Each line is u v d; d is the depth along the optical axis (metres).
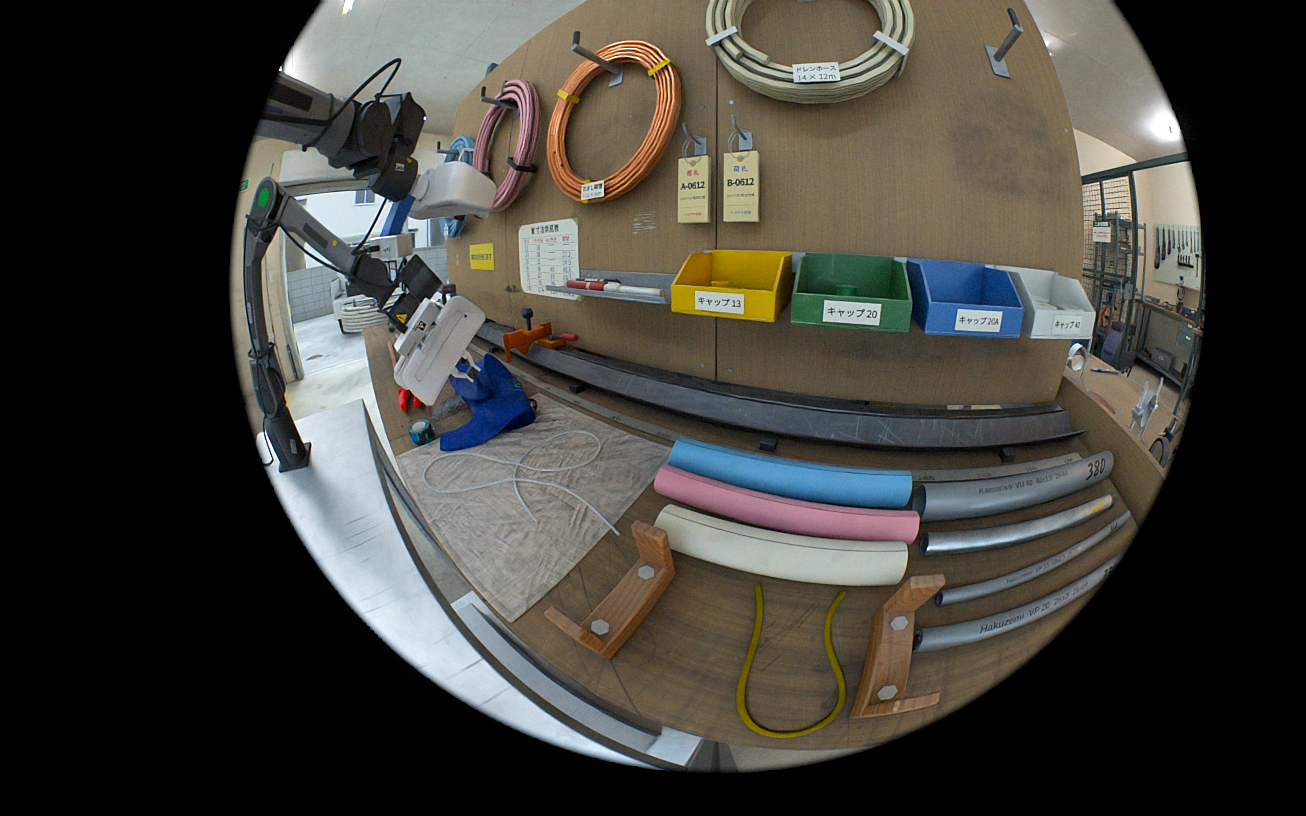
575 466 0.334
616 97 0.592
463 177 0.244
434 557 0.429
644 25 0.537
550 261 0.742
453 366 0.355
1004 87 0.284
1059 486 0.127
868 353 0.471
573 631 0.076
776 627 0.130
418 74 1.172
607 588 0.165
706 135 0.526
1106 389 0.252
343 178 1.230
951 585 0.116
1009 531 0.126
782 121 0.469
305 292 1.941
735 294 0.388
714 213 0.544
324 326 2.078
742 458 0.323
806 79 0.361
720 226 0.543
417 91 1.385
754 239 0.522
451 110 2.019
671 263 0.593
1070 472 0.126
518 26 1.225
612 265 0.654
